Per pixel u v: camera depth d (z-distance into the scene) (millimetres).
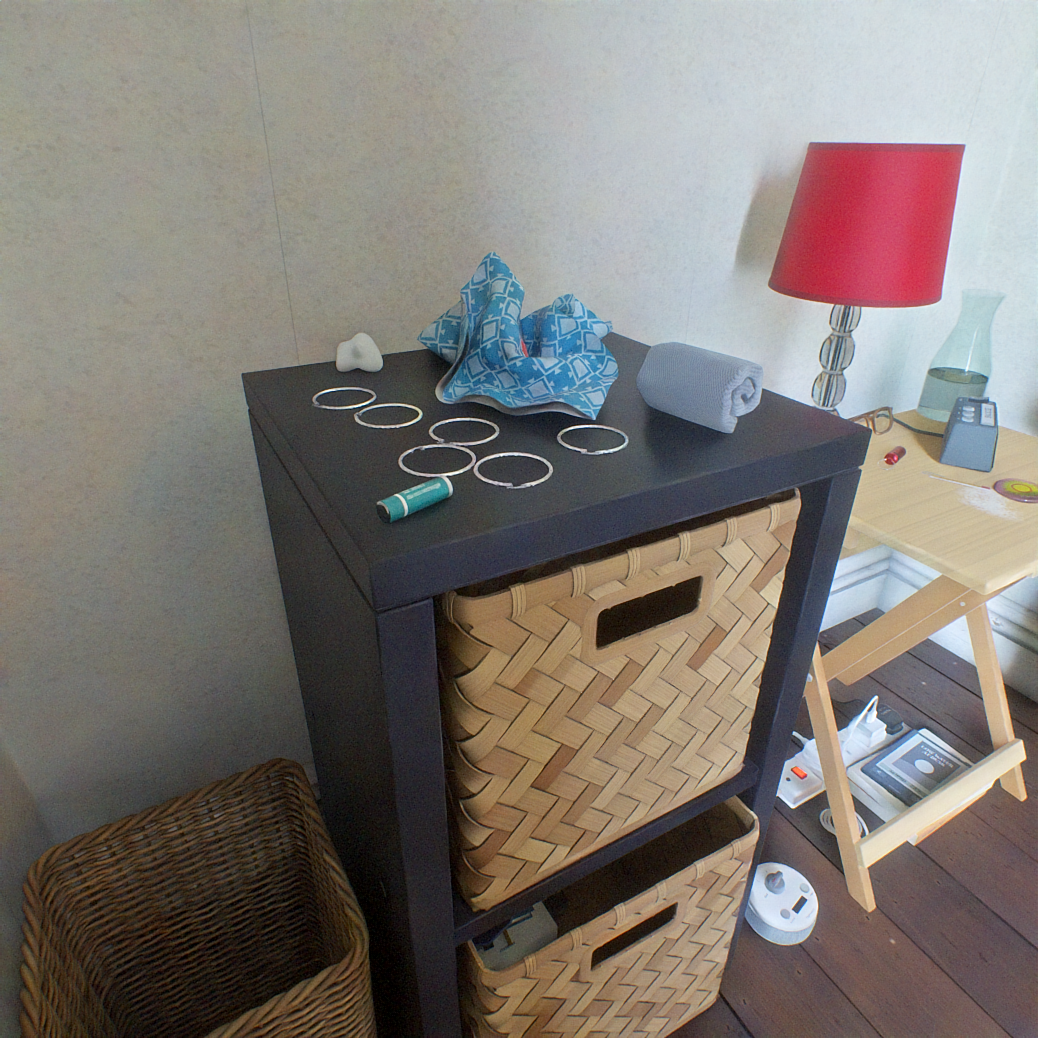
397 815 474
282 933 848
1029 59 1142
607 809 616
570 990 653
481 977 586
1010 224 1241
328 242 729
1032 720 1331
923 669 1458
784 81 925
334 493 449
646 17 796
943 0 1000
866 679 1429
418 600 407
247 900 798
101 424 696
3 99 563
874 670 1454
